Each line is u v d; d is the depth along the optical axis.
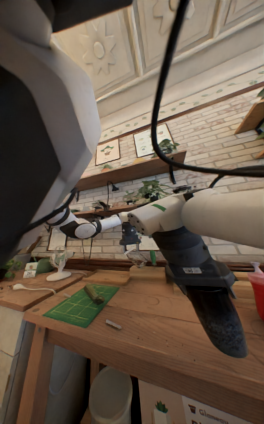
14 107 0.062
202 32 0.834
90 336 0.282
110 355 0.285
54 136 0.085
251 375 0.185
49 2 0.066
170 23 0.788
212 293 0.208
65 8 0.071
